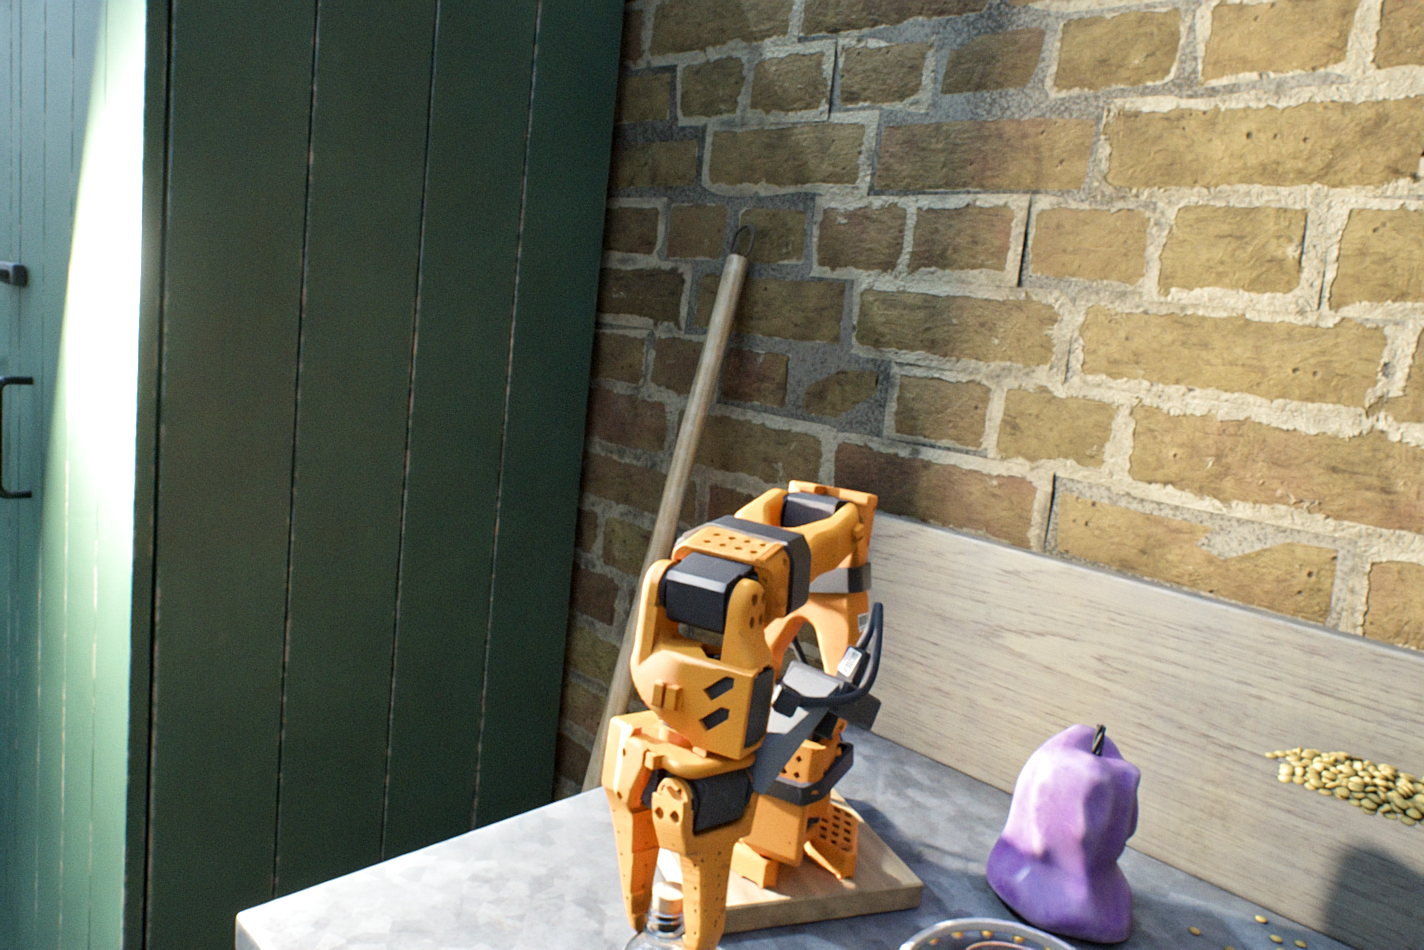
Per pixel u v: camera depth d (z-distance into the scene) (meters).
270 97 0.868
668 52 1.106
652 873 0.465
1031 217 0.814
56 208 0.998
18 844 1.209
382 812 1.088
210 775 0.940
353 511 0.998
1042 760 0.629
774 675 0.441
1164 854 0.715
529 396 1.130
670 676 0.433
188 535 0.886
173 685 0.900
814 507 0.548
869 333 0.928
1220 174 0.708
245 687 0.950
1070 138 0.789
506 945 0.546
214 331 0.870
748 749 0.426
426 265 1.007
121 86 0.838
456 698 1.133
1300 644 0.650
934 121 0.875
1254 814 0.672
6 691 1.233
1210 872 0.694
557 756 1.290
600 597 1.215
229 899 0.977
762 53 1.010
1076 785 0.608
